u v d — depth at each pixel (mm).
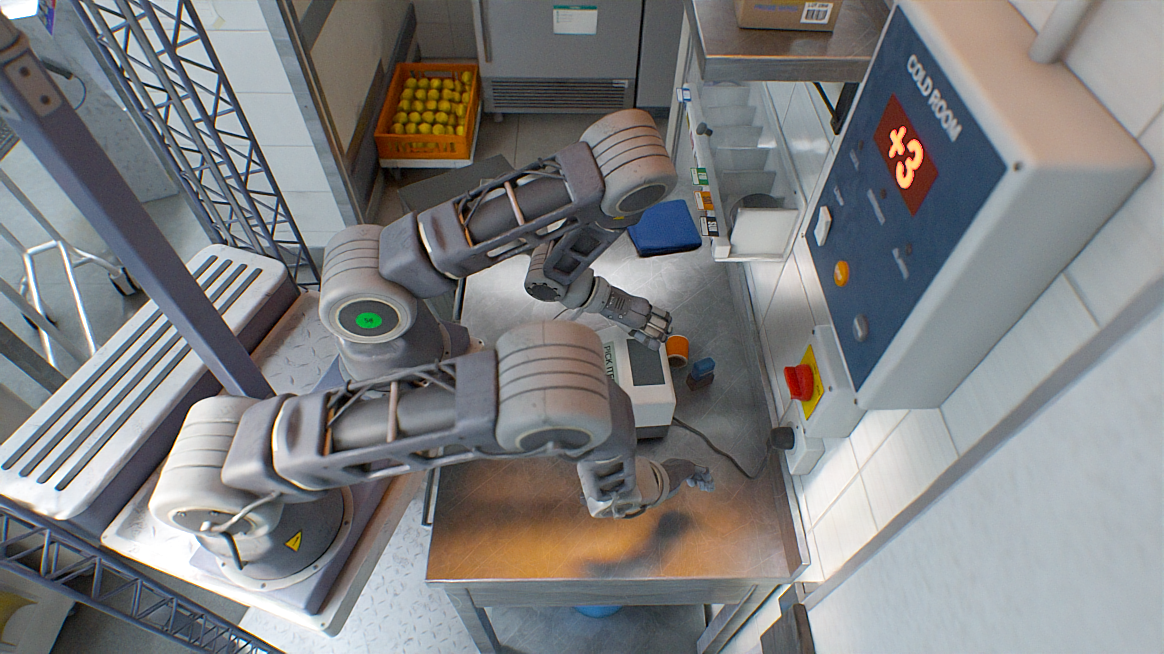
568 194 736
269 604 745
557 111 3148
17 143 3063
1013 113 414
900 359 545
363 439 564
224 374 787
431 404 550
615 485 763
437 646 1576
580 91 3063
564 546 1026
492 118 3285
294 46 1873
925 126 492
